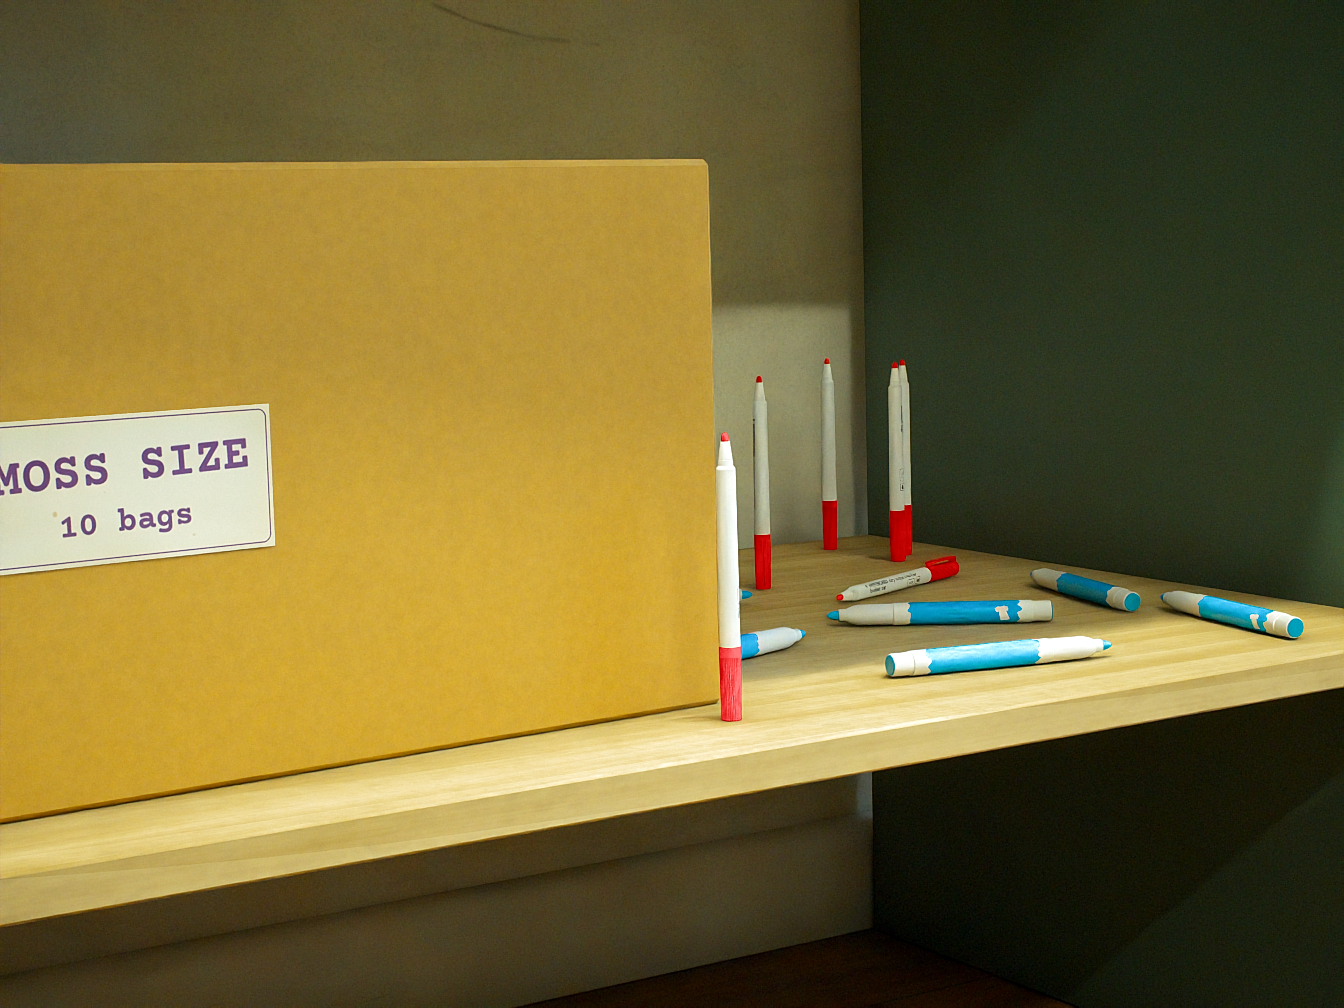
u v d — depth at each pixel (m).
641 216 1.111
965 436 1.666
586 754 1.058
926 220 1.682
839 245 1.764
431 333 1.051
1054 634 1.328
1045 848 1.632
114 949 1.510
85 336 0.960
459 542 1.068
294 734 1.028
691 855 1.728
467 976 1.628
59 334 0.954
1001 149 1.609
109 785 0.981
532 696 1.097
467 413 1.065
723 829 1.753
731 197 1.710
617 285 1.106
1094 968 1.600
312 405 1.021
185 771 1.001
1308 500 1.406
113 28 1.460
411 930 1.603
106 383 0.967
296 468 1.019
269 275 1.004
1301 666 1.241
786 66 1.726
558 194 1.084
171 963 1.517
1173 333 1.488
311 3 1.527
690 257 1.129
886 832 1.783
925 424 1.703
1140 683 1.184
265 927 1.562
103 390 0.966
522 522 1.087
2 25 1.424
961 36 1.634
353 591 1.039
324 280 1.019
